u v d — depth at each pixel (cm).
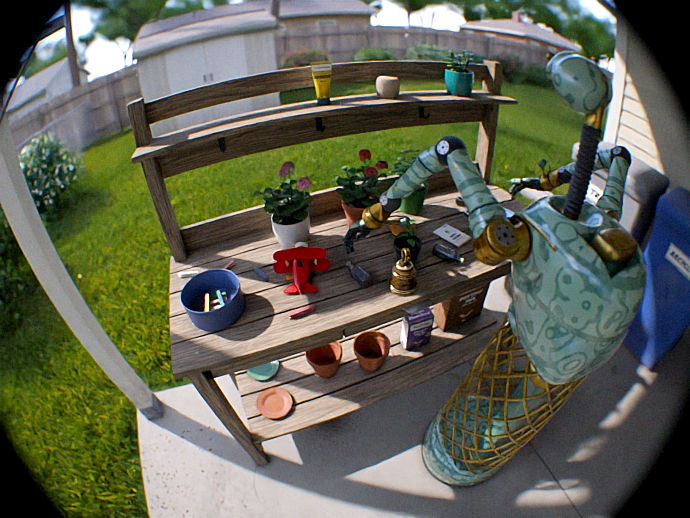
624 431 113.3
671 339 115.6
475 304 151.6
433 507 109.7
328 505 114.5
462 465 108.8
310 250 96.7
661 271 119.4
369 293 93.5
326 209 126.8
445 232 113.8
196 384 82.8
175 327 85.9
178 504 109.7
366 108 93.3
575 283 48.2
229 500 114.7
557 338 53.8
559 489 102.0
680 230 99.9
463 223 118.6
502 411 86.4
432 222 119.8
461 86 102.3
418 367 140.9
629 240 45.6
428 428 129.5
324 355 145.1
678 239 103.5
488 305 199.0
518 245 59.3
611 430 116.8
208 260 109.0
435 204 129.7
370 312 88.0
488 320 158.1
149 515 102.0
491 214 60.2
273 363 145.5
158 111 82.9
